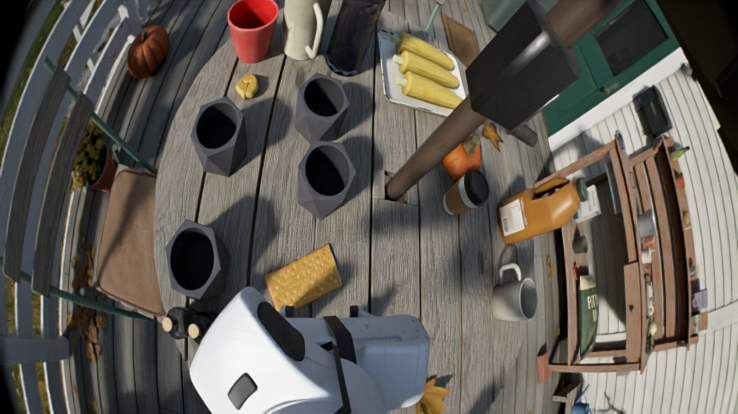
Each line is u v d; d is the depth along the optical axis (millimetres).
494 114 264
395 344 187
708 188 568
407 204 528
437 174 577
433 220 546
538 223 509
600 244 1704
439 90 575
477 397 503
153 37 779
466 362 509
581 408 1396
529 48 180
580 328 1462
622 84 1376
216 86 412
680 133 822
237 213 392
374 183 507
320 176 453
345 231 464
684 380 596
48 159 324
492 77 229
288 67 484
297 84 484
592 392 1507
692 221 754
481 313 550
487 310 559
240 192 401
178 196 351
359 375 136
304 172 380
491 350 543
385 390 184
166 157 349
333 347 135
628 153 1405
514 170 715
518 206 560
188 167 366
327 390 107
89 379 497
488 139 690
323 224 450
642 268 971
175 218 343
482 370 522
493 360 547
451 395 479
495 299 552
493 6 2235
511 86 220
